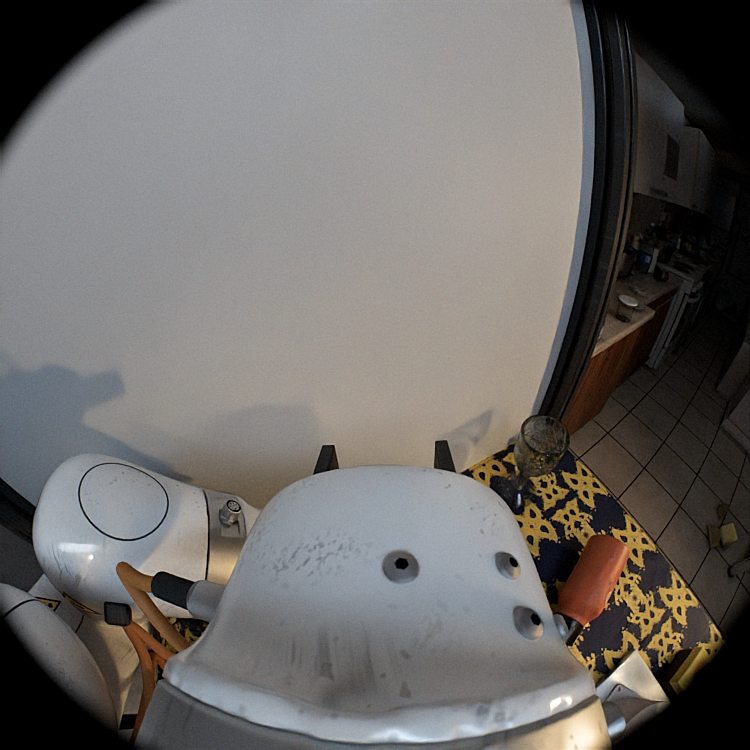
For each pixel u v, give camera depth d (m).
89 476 0.078
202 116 0.097
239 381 0.209
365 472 0.062
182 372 0.184
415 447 0.361
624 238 0.230
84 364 0.142
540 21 0.088
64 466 0.074
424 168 0.164
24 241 0.077
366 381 0.261
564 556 0.317
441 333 0.261
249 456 0.260
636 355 1.388
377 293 0.212
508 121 0.153
